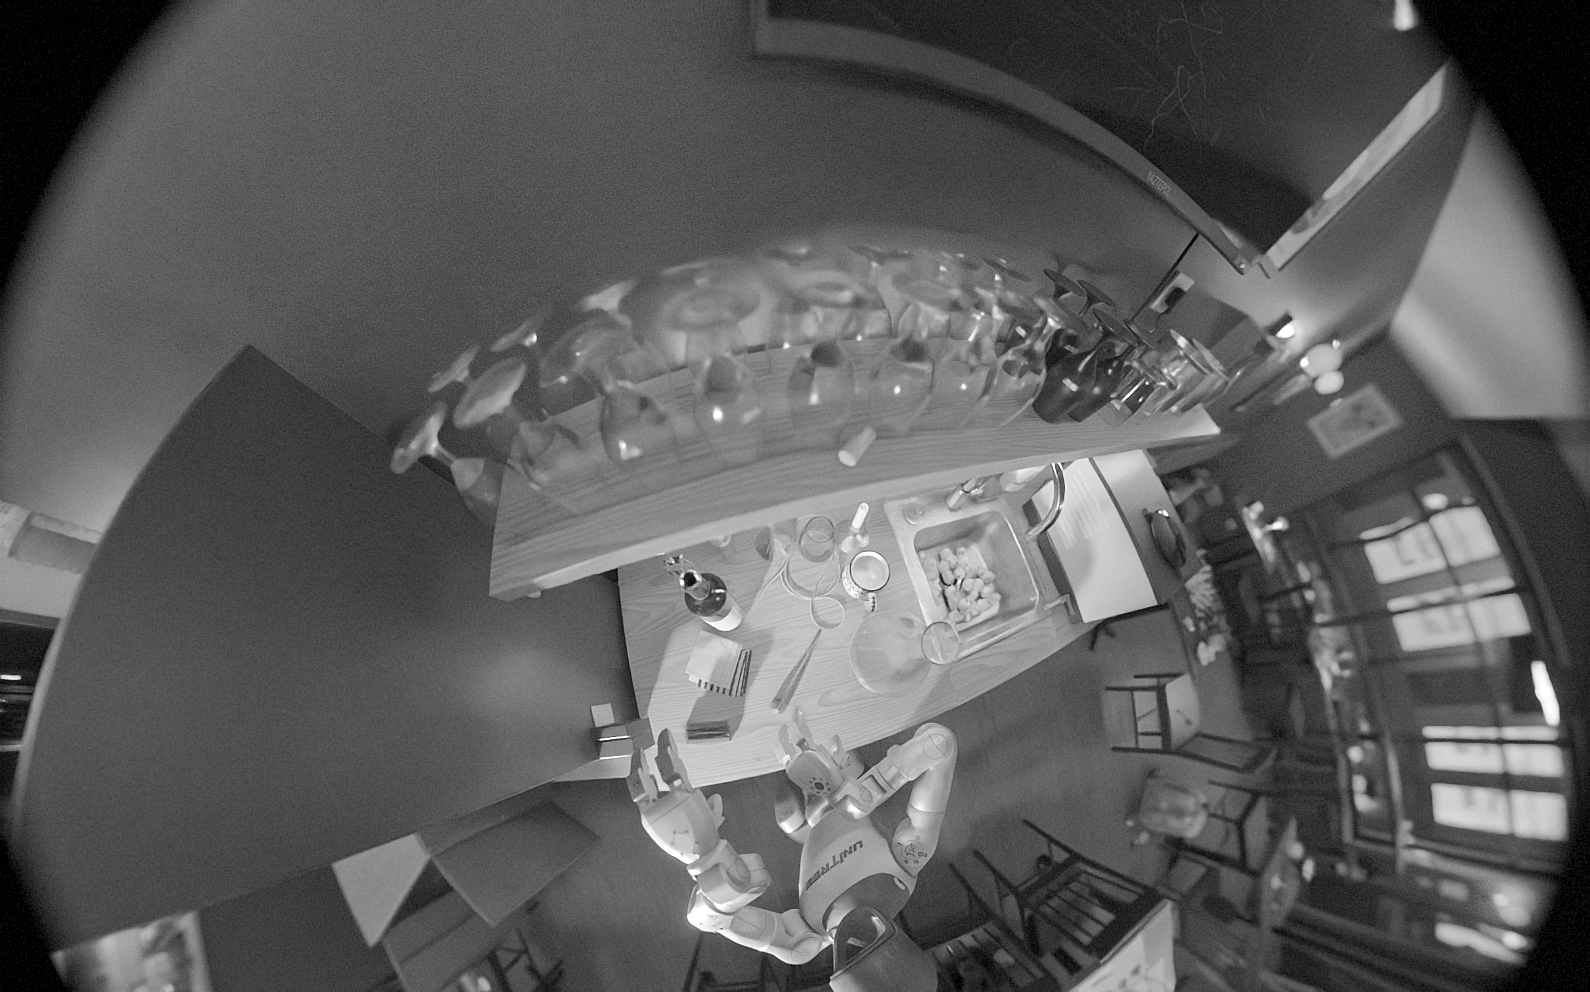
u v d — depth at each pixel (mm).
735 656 657
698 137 118
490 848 646
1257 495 1223
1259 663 1183
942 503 789
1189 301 256
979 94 73
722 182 157
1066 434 324
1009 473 769
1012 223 203
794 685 650
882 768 447
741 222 195
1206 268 186
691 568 713
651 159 124
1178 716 936
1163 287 244
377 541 161
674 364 333
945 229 218
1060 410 298
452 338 175
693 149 126
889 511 777
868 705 634
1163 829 895
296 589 85
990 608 871
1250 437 1171
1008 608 821
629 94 78
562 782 1283
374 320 114
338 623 115
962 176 161
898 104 106
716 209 178
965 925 756
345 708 105
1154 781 1111
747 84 89
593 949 922
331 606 111
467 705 232
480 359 210
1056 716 1400
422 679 186
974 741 1388
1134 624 1561
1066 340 290
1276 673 1108
